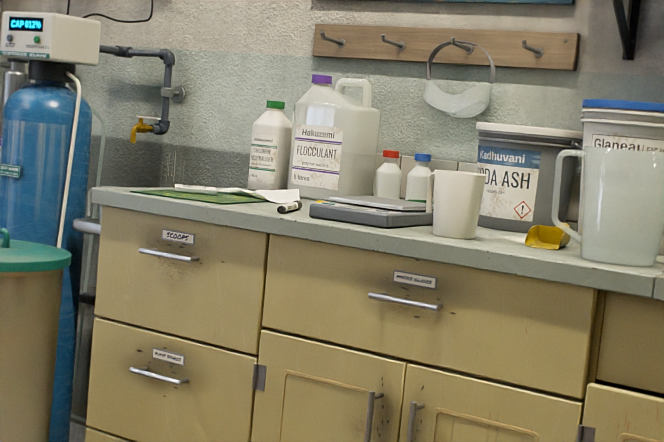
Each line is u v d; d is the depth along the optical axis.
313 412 1.974
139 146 3.019
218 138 2.861
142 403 2.211
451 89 2.479
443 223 1.896
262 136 2.590
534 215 2.135
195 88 2.900
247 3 2.796
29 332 2.359
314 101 2.491
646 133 1.917
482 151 2.185
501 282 1.763
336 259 1.939
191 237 2.123
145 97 3.001
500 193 2.147
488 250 1.762
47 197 2.785
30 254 2.367
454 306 1.811
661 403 1.623
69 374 2.913
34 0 3.237
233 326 2.074
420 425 1.852
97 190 2.248
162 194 2.203
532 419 1.738
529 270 1.722
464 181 1.873
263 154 2.590
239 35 2.813
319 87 2.522
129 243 2.218
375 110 2.479
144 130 2.824
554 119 2.344
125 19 3.034
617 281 1.644
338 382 1.941
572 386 1.701
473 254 1.776
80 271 2.916
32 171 2.771
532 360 1.737
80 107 2.820
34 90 2.794
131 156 3.036
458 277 1.806
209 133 2.878
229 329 2.079
